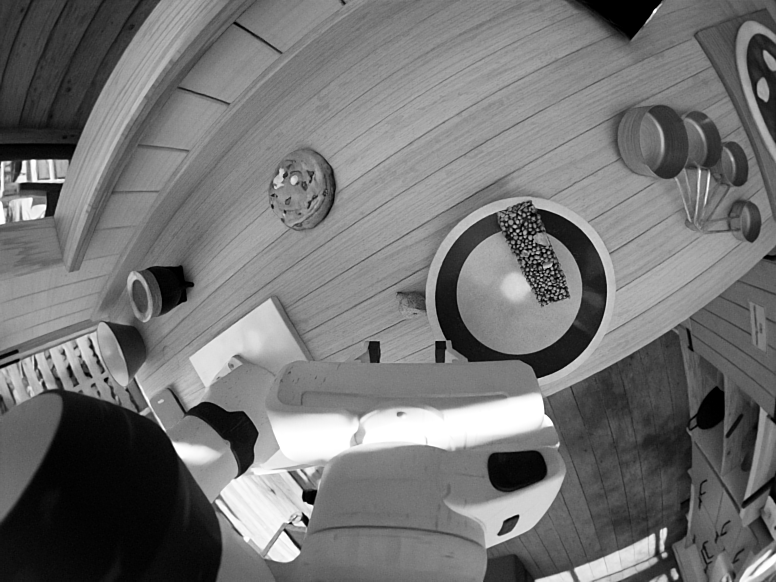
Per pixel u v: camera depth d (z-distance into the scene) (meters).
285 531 1.763
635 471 1.157
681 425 1.043
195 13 0.183
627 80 0.256
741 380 0.499
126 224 0.420
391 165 0.364
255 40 0.268
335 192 0.390
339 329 0.428
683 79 0.226
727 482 0.589
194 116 0.323
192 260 0.492
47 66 0.408
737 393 0.597
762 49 0.130
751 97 0.169
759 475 0.341
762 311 0.374
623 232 0.299
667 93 0.241
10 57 0.254
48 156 0.608
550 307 0.316
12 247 0.250
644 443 1.123
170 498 0.054
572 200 0.311
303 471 1.785
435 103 0.333
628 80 0.256
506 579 1.295
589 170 0.298
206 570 0.051
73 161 0.285
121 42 0.576
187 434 0.307
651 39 0.227
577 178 0.304
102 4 0.400
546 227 0.280
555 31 0.270
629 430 1.142
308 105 0.377
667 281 0.289
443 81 0.325
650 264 0.293
